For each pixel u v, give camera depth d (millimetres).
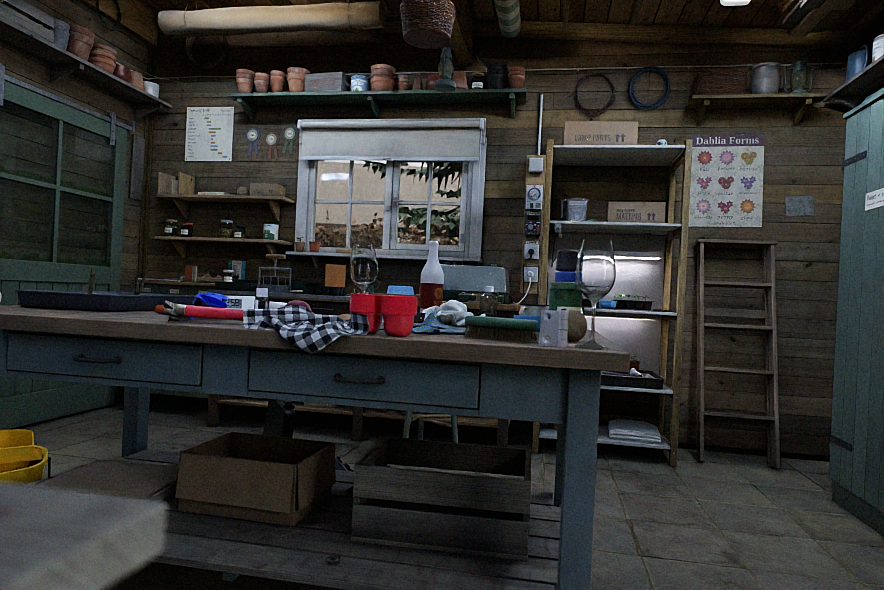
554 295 1519
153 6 4246
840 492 2703
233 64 4235
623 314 3436
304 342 1223
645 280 3693
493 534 1460
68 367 1421
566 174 3800
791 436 3547
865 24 3369
